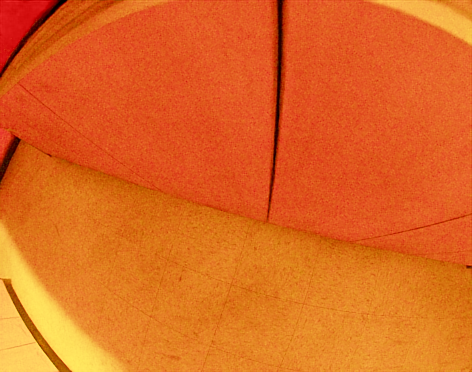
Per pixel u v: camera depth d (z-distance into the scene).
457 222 0.162
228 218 0.770
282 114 0.133
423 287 0.504
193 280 0.699
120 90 0.150
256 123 0.154
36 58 0.104
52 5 0.055
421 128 0.084
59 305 0.718
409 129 0.091
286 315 0.598
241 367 0.538
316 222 0.425
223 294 0.663
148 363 0.574
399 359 0.411
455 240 0.223
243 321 0.613
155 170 0.418
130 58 0.108
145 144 0.276
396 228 0.282
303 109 0.120
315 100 0.108
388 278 0.564
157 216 0.822
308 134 0.144
